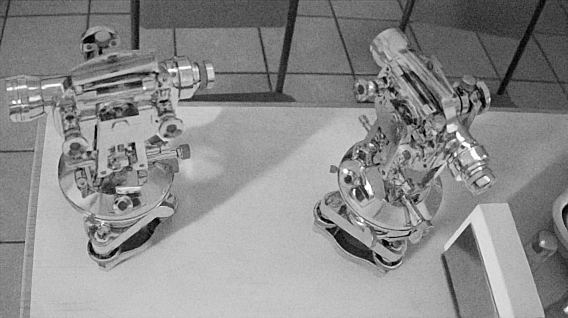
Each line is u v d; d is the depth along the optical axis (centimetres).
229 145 89.3
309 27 222.4
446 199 89.9
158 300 73.4
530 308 66.9
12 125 175.3
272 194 85.4
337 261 80.8
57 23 203.8
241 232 81.0
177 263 76.8
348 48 218.9
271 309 75.2
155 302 73.2
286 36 131.3
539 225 89.9
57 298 71.1
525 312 66.5
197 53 205.0
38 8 207.0
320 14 228.0
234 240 80.2
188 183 84.2
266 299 75.9
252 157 88.6
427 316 77.9
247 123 92.3
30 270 72.7
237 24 126.2
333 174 89.2
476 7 135.8
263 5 124.1
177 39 207.6
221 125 91.2
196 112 91.9
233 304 74.8
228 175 86.1
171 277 75.5
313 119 94.9
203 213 81.8
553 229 84.4
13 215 157.9
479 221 74.4
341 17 229.4
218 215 82.0
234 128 91.3
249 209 83.4
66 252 75.0
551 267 85.6
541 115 105.1
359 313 76.7
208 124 90.9
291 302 76.2
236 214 82.6
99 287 73.0
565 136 103.0
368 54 218.9
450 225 87.2
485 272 72.1
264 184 86.2
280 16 126.9
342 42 220.7
